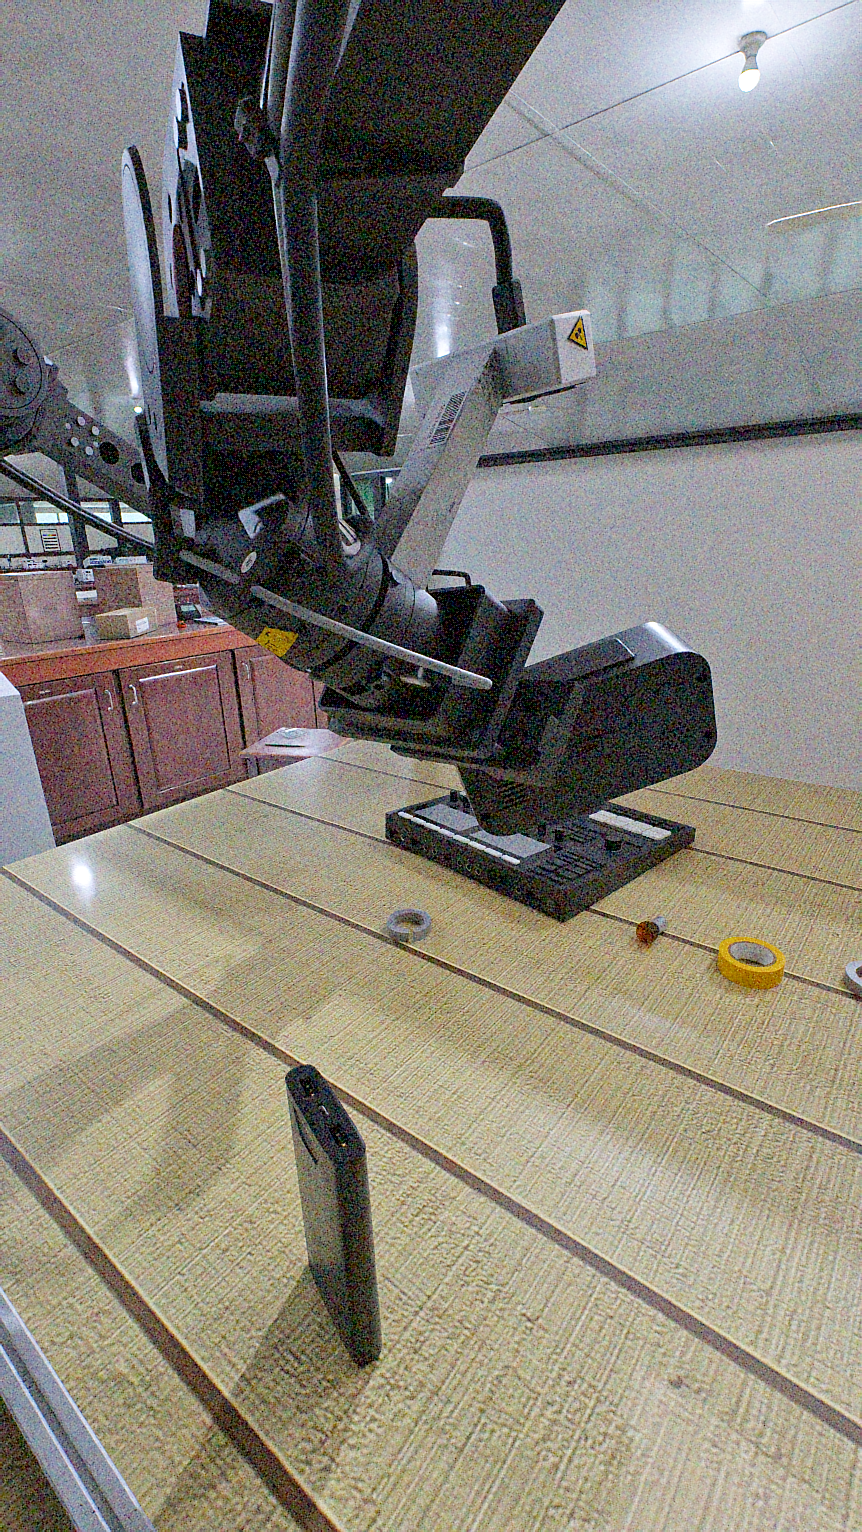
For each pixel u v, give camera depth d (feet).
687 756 1.174
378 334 0.629
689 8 7.768
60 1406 1.091
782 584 3.546
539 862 2.680
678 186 11.868
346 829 3.351
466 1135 1.633
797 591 3.512
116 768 10.319
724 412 26.805
